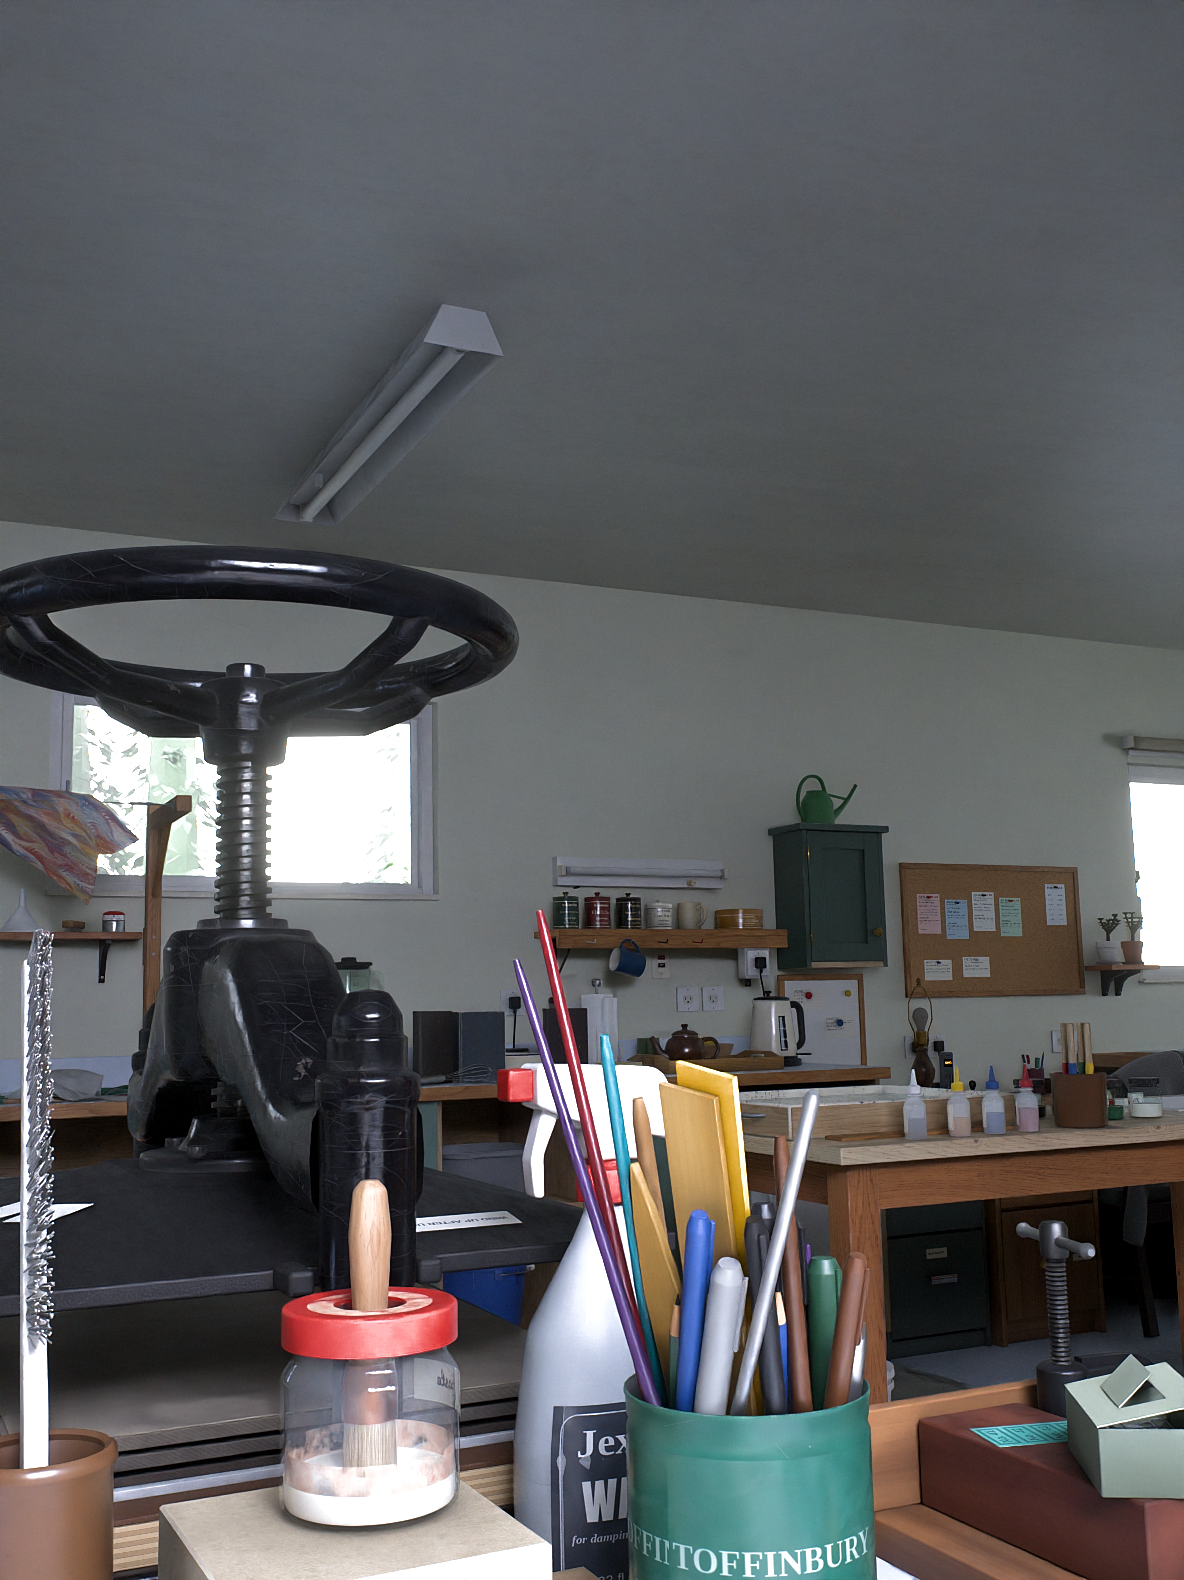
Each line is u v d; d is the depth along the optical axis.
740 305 3.184
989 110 2.501
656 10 2.231
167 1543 0.653
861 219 2.842
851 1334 0.638
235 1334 1.028
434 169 2.643
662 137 2.559
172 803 4.119
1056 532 4.795
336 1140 0.776
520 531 4.674
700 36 2.294
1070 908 6.016
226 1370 0.925
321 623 4.855
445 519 4.544
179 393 3.578
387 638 0.992
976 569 5.194
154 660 4.611
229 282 3.038
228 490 4.252
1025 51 2.346
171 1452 0.797
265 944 0.964
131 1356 0.968
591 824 5.173
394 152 2.588
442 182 2.685
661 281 3.071
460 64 2.350
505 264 2.987
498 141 2.561
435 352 3.288
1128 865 6.200
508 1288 4.302
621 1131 0.653
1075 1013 5.976
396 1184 0.776
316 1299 0.687
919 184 2.724
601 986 5.108
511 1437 0.875
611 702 5.270
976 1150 2.723
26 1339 0.649
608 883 5.127
